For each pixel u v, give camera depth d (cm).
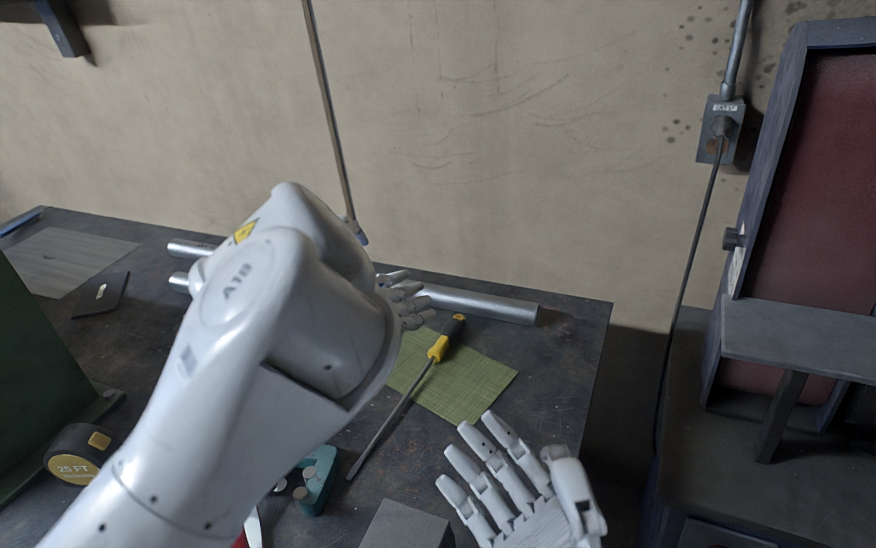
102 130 159.6
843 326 70.8
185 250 109.2
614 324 127.8
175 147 151.6
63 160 175.6
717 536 82.4
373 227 139.9
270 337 26.1
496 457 42.2
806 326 71.4
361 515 62.7
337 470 67.8
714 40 87.7
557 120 105.2
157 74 138.6
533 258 125.9
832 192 65.8
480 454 42.2
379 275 58.4
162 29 129.8
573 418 71.0
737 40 83.9
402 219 134.6
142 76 141.0
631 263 116.8
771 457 80.8
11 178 193.8
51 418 74.7
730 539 81.7
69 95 156.4
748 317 73.8
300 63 120.3
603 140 104.0
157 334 93.0
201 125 142.9
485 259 131.6
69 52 139.2
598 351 80.3
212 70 131.0
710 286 112.8
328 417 29.7
